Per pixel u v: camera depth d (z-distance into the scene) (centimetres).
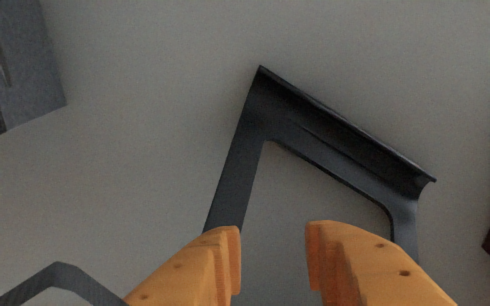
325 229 8.6
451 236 18.8
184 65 17.9
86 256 19.8
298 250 19.2
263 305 19.9
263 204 18.9
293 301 19.8
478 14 16.9
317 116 17.5
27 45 14.9
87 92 18.3
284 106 17.7
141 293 6.7
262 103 17.7
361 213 18.8
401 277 6.5
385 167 17.9
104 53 17.9
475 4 16.8
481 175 18.1
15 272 20.2
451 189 18.3
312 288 9.2
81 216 19.5
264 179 18.7
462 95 17.5
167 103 18.2
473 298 19.3
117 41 17.8
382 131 18.0
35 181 19.2
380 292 6.1
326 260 8.0
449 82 17.4
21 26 14.7
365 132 17.0
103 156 18.8
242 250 19.4
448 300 5.8
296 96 17.3
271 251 19.3
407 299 5.9
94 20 17.7
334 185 18.6
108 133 18.6
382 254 7.2
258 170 18.6
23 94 14.0
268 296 19.8
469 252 18.9
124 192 19.1
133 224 19.4
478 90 17.4
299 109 17.5
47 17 17.7
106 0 17.5
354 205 18.7
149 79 18.0
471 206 18.4
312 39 17.4
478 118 17.7
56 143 18.8
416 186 18.1
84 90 18.3
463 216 18.5
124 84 18.1
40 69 15.5
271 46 17.5
